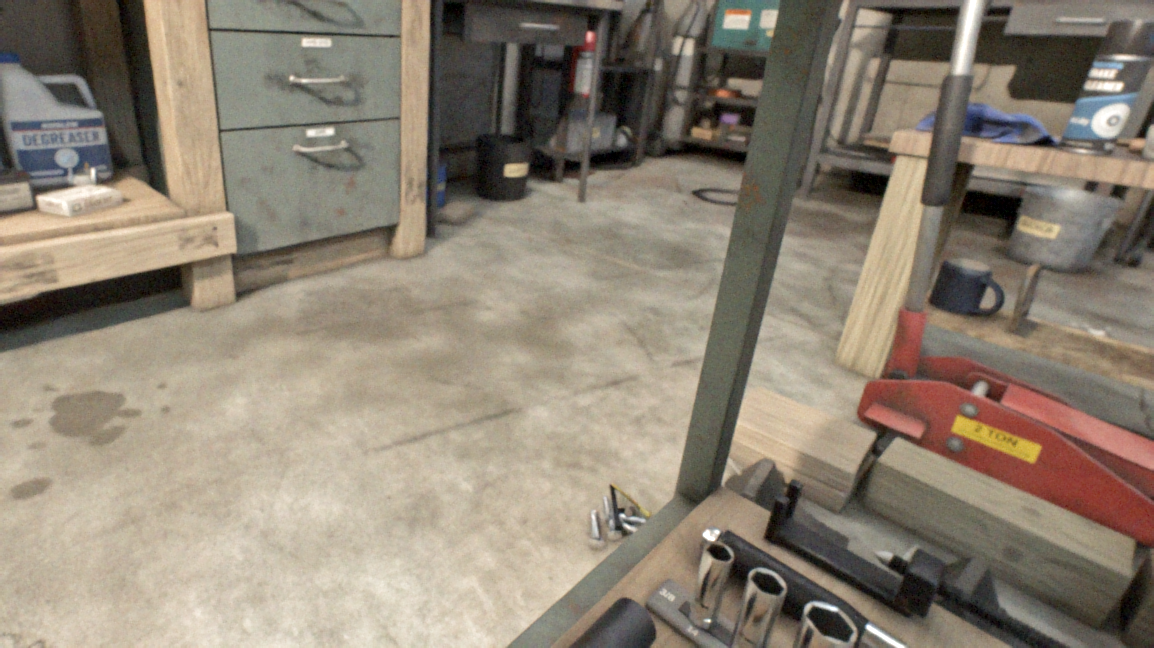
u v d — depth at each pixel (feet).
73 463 3.029
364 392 3.752
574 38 7.191
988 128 3.746
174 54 3.975
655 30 9.871
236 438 3.276
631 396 3.869
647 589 1.549
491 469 3.157
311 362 4.046
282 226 4.899
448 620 2.335
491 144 7.818
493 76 8.972
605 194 8.775
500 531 2.767
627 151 11.092
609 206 8.167
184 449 3.170
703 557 1.381
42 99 4.438
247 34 4.257
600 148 9.877
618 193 8.875
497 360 4.204
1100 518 2.897
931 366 3.613
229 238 4.488
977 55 9.280
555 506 2.933
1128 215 8.543
